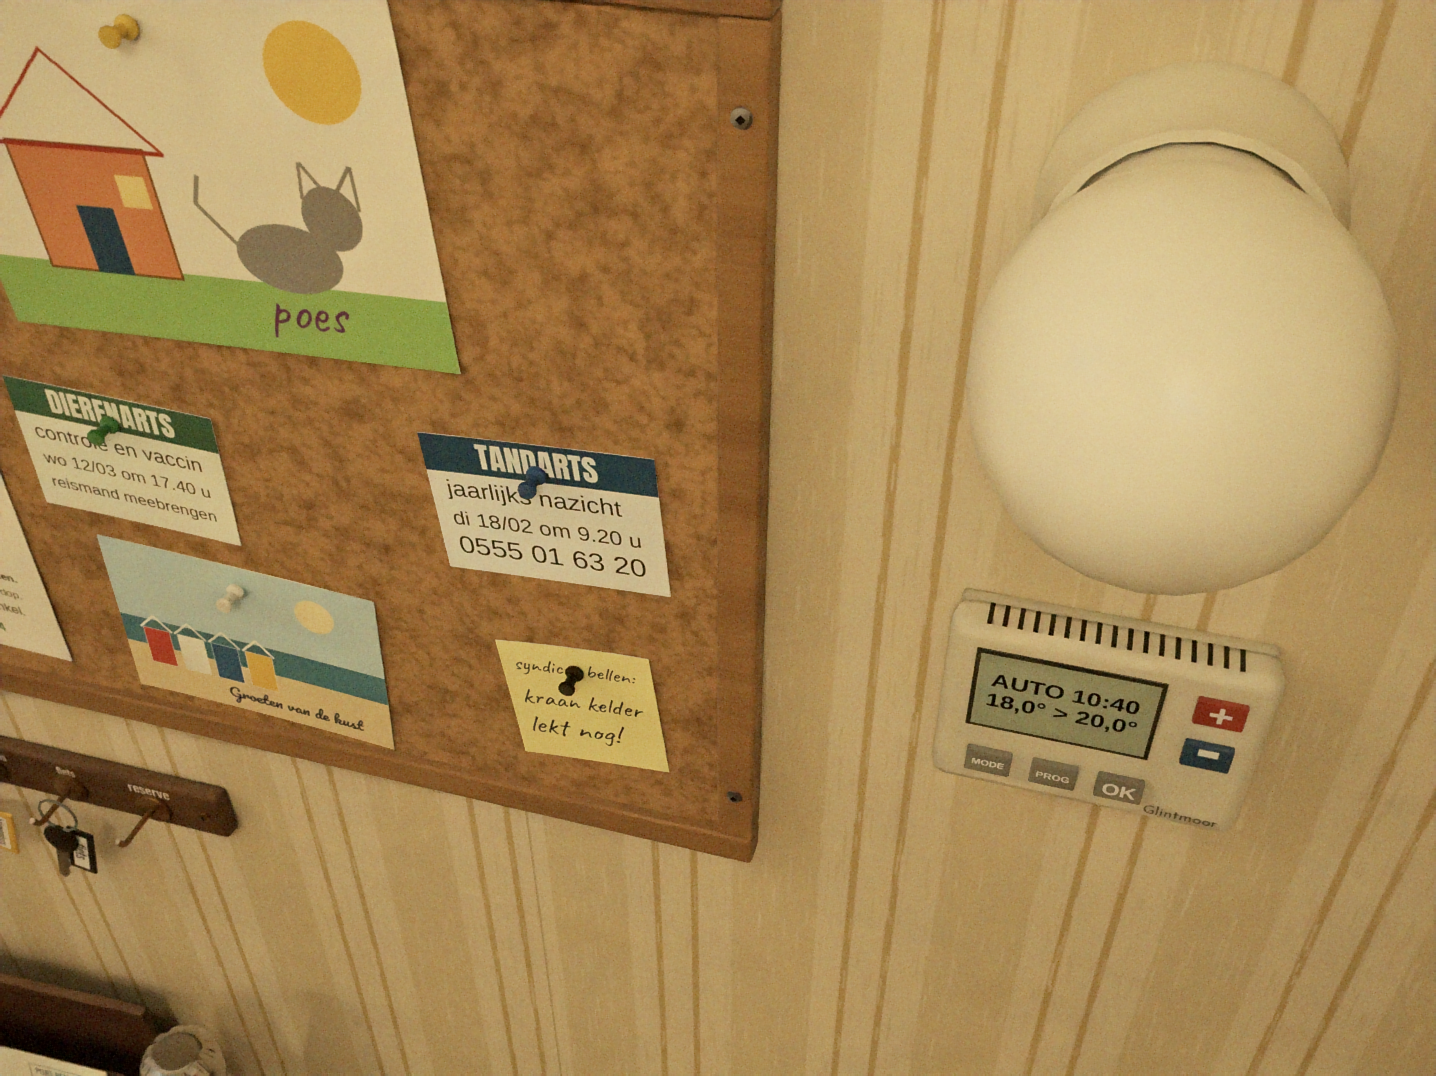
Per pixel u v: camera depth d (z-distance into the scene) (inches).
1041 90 17.63
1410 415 18.95
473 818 30.77
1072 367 13.27
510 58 18.90
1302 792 23.63
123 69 20.69
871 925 29.18
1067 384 13.27
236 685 29.36
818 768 26.63
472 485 23.93
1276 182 14.07
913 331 20.25
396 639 27.07
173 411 24.82
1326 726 22.62
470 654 26.74
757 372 20.63
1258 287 12.90
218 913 36.54
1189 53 16.88
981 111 18.00
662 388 21.59
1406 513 19.87
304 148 20.66
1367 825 23.68
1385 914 24.85
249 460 25.12
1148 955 27.32
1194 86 16.53
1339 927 25.37
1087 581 22.15
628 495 23.08
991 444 14.36
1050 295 13.69
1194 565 13.54
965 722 23.33
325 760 29.80
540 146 19.60
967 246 19.20
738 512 22.39
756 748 26.08
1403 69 16.35
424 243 21.09
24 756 33.48
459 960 34.66
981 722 23.21
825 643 24.56
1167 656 21.57
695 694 25.68
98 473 26.42
